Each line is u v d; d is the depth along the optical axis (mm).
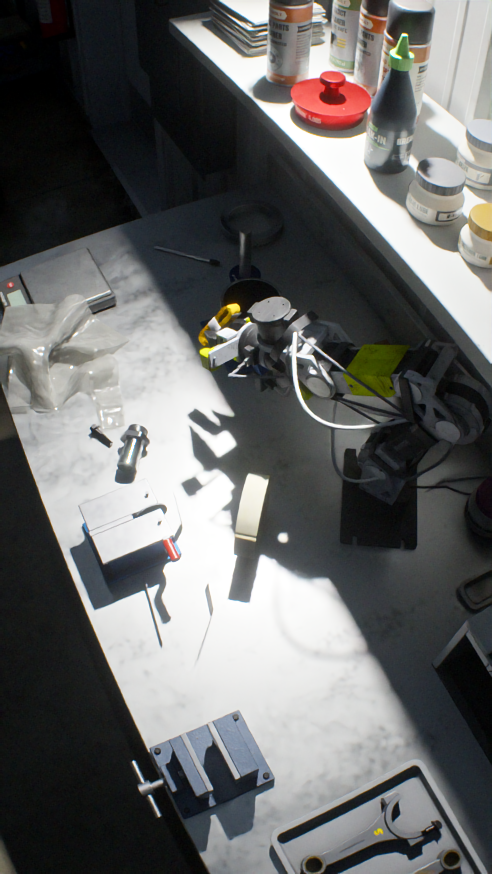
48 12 2877
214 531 1229
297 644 1122
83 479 1280
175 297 1517
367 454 1136
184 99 1751
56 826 1743
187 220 1652
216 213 1667
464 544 1216
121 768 1845
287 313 1045
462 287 823
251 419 1352
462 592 1156
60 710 1930
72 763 1846
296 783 1000
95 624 1135
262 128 1706
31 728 1896
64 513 1243
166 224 1645
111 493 1180
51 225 3014
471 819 960
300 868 925
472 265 844
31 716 1915
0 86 3731
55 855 1696
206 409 1363
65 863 1685
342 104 981
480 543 1217
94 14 2908
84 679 1983
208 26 1192
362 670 1098
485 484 1200
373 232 887
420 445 1038
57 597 2119
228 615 1148
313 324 1083
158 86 1839
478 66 932
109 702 1949
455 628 1134
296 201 1633
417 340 1384
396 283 1454
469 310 803
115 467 1294
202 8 1512
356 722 1052
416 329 1371
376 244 893
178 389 1388
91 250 1598
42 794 1791
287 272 1560
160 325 1475
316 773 1009
